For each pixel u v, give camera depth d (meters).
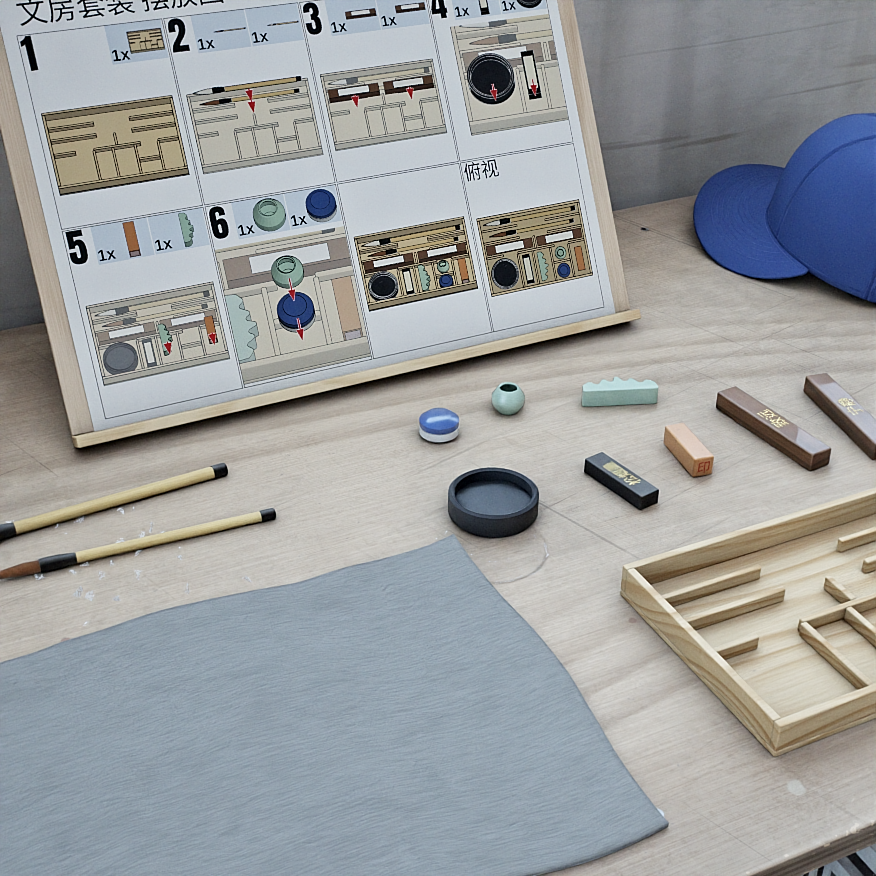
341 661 0.767
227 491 0.913
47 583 0.829
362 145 1.024
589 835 0.663
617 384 1.007
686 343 1.090
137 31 0.958
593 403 1.005
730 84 1.328
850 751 0.715
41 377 1.039
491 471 0.906
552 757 0.705
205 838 0.661
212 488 0.915
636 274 1.195
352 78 1.019
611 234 1.107
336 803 0.680
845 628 0.792
